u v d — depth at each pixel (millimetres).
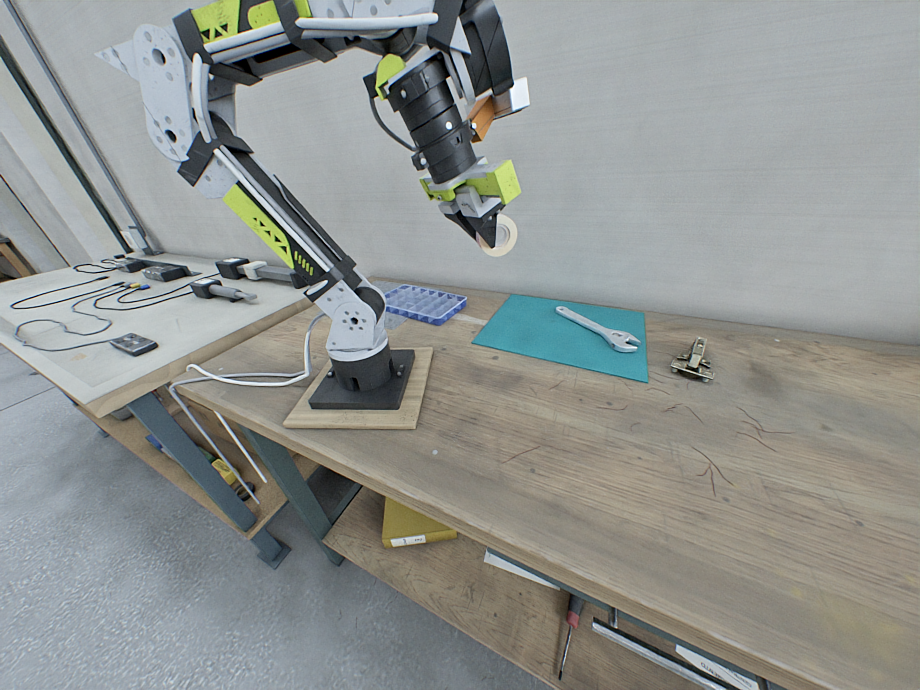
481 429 408
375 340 441
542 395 458
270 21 243
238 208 326
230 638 859
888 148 418
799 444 357
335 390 459
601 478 336
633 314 657
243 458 1150
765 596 239
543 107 569
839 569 250
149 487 1303
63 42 1073
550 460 360
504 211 702
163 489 1291
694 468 340
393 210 831
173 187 1236
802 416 393
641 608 246
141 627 889
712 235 557
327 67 707
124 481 1335
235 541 1091
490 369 522
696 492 316
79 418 1716
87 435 1595
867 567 250
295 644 842
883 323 514
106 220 2210
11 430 1660
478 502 321
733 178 505
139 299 968
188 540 1102
